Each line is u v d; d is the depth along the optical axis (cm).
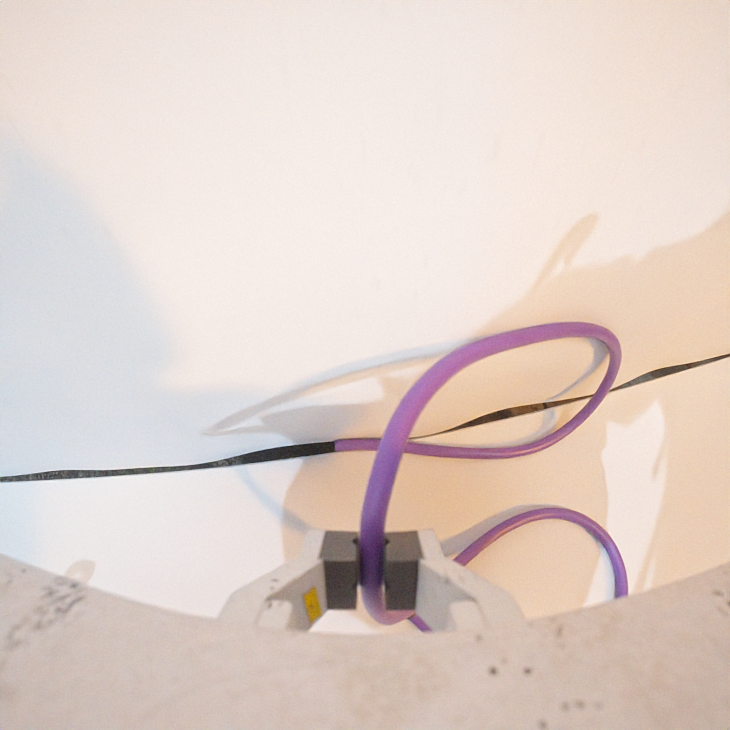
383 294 9.2
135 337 9.0
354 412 15.9
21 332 7.1
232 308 9.1
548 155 5.6
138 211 5.9
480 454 17.7
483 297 9.5
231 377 12.1
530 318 11.4
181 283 7.9
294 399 14.3
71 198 5.0
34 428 12.1
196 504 17.2
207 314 9.1
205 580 14.8
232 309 9.1
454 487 17.4
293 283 8.7
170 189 5.7
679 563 13.1
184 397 12.5
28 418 11.2
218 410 14.0
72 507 16.6
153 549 15.5
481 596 5.3
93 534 15.7
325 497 17.4
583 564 14.2
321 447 95.5
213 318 9.3
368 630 13.4
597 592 13.2
